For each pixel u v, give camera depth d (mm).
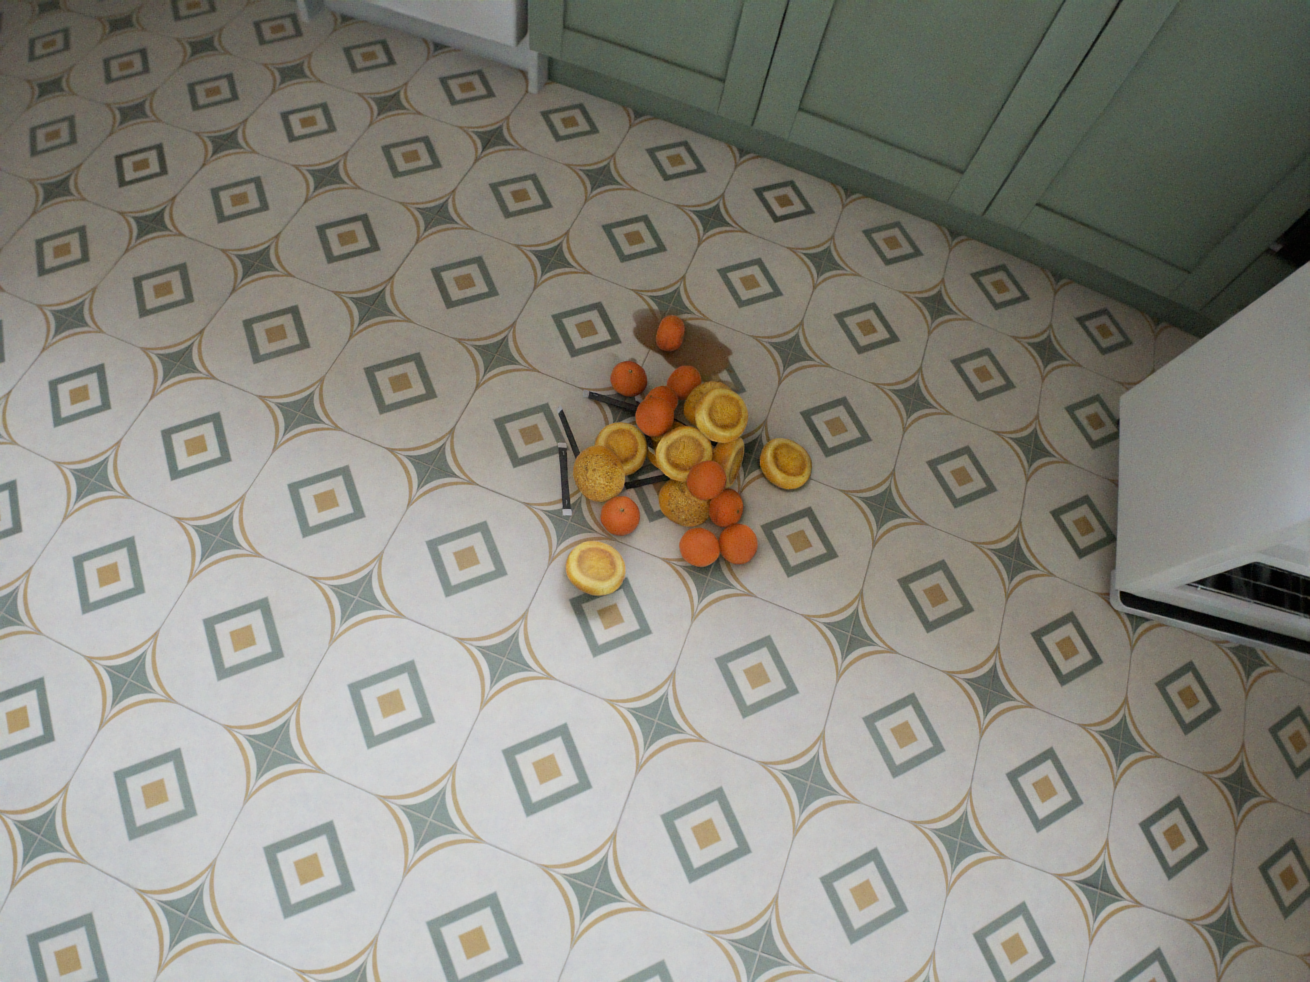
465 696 930
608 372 1143
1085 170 1107
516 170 1283
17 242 1110
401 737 901
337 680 918
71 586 917
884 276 1290
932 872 913
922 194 1317
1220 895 938
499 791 891
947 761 971
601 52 1227
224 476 1003
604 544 999
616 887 865
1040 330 1289
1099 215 1160
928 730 984
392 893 833
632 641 983
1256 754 1025
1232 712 1047
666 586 1019
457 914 833
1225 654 1084
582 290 1198
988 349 1255
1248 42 862
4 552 921
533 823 882
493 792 890
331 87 1317
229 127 1252
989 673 1026
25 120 1214
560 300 1185
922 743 977
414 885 839
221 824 836
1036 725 1005
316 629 939
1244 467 870
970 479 1148
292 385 1069
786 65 1137
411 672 933
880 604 1047
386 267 1170
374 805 867
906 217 1355
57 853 795
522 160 1295
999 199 1198
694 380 1099
